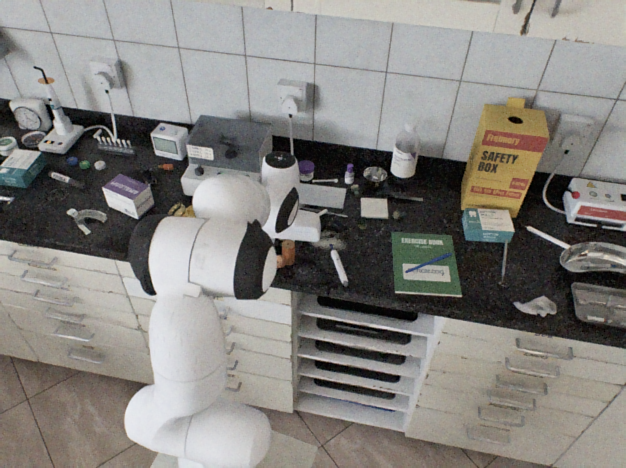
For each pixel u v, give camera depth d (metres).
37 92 1.733
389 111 1.519
